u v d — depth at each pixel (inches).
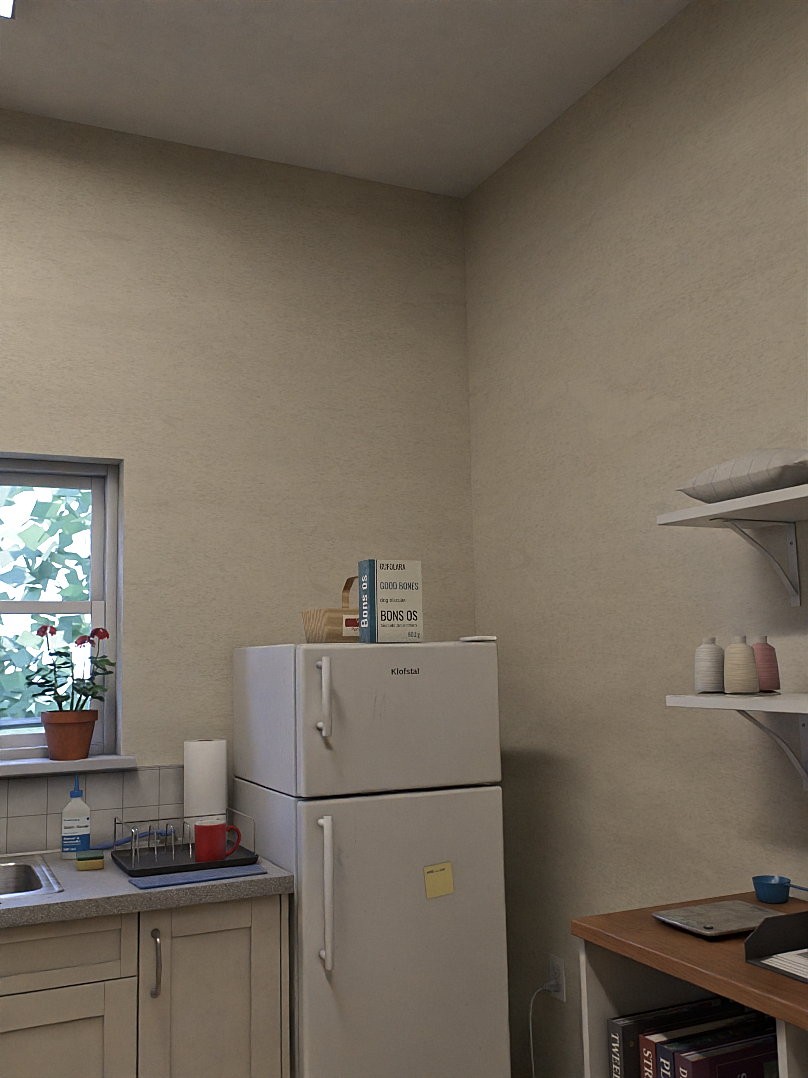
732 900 79.93
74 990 86.73
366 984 95.71
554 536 117.73
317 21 101.05
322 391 128.33
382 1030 95.86
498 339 130.75
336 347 129.86
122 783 112.29
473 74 110.79
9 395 112.28
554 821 115.93
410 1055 96.75
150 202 121.64
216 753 111.79
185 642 117.37
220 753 112.17
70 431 114.62
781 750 85.87
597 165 112.39
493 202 133.04
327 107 116.78
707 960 66.90
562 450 116.80
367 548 128.47
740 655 78.44
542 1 98.71
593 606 110.48
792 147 86.89
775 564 84.15
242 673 114.11
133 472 117.08
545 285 121.13
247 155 127.45
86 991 87.12
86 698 112.01
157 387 119.42
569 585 114.69
